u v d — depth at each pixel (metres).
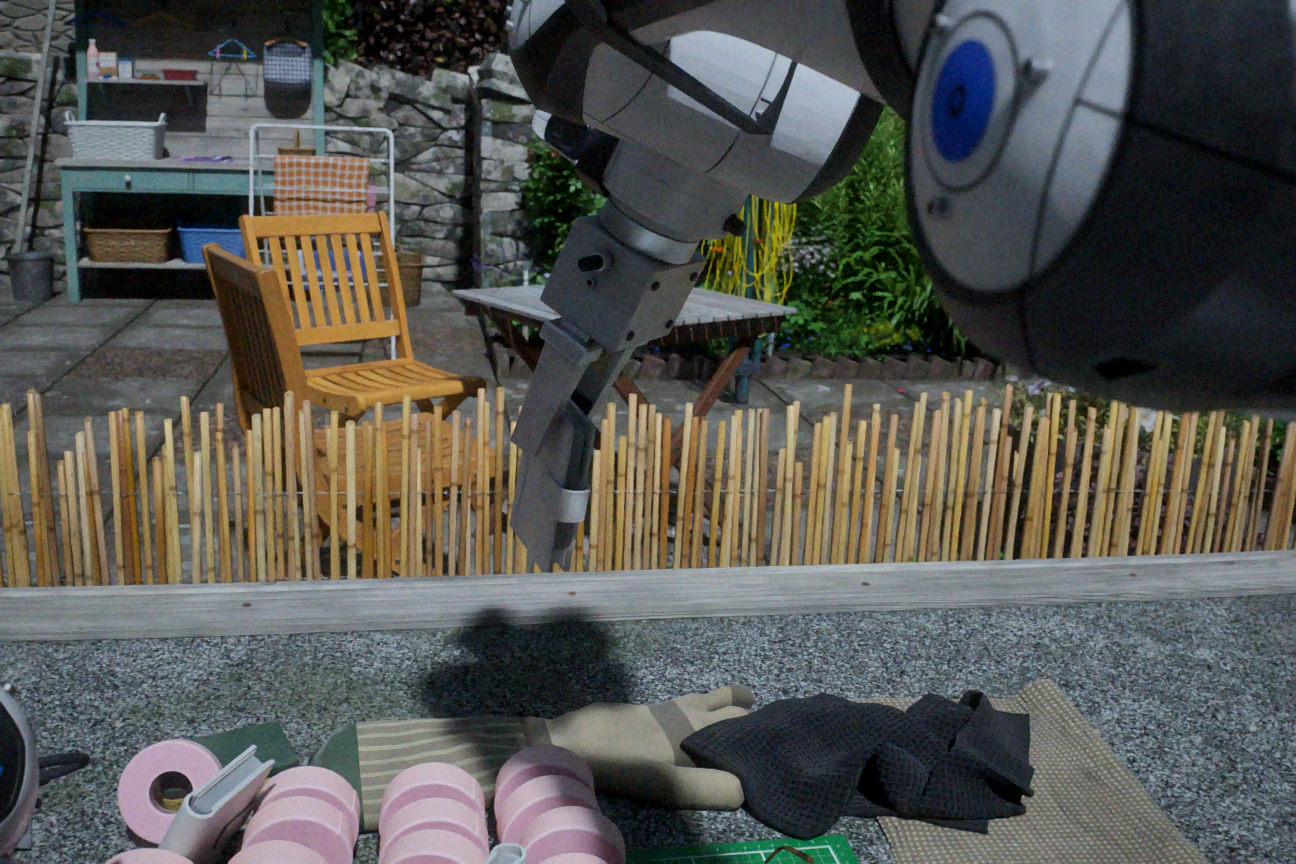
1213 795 0.939
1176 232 0.179
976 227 0.210
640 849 0.843
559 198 6.184
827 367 5.685
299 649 1.102
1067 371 0.211
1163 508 2.384
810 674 1.104
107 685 1.020
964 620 1.233
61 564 3.084
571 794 0.786
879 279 6.192
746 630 1.185
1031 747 0.993
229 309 2.749
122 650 1.081
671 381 5.507
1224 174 0.172
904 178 0.246
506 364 5.402
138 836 0.824
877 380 5.718
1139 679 1.126
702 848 0.848
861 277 5.960
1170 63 0.174
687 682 1.078
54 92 6.983
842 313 5.931
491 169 6.541
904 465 4.323
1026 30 0.194
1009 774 0.921
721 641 1.159
